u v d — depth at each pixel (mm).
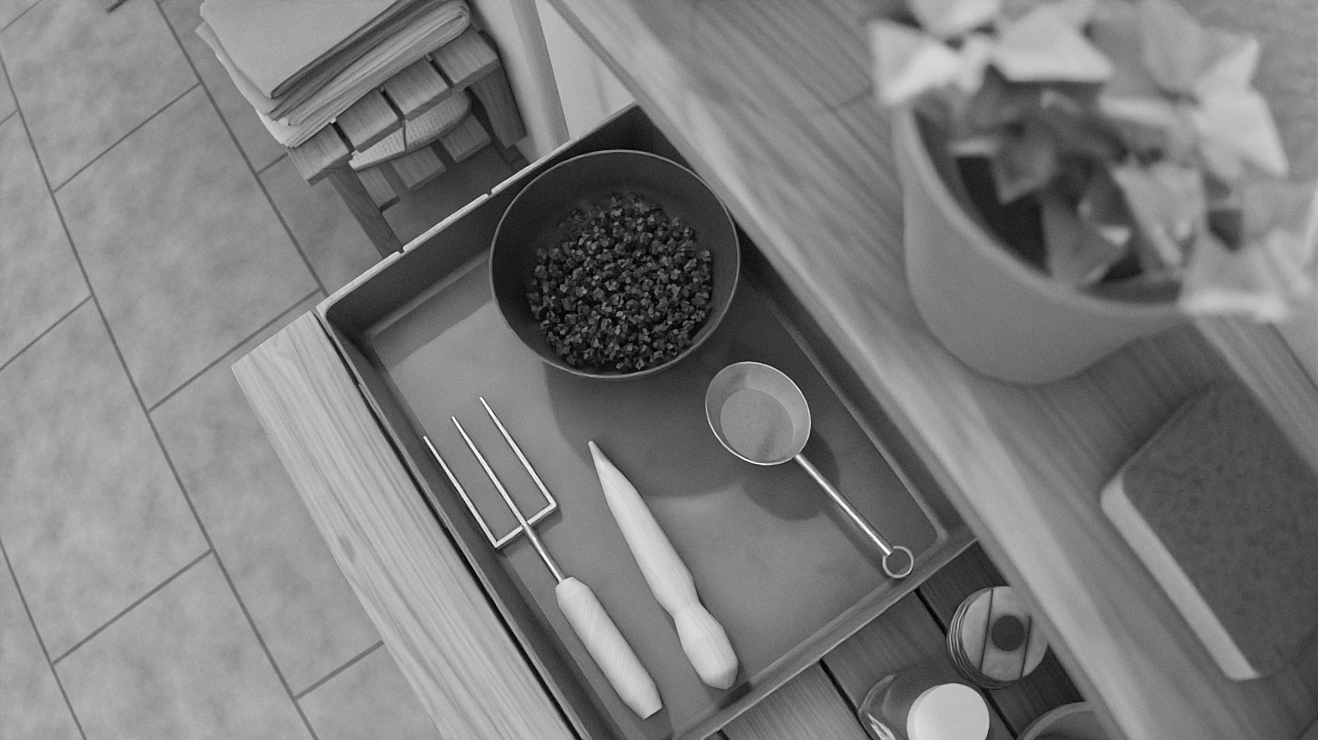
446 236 864
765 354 848
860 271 397
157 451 1867
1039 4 209
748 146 417
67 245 2021
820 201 407
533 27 975
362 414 889
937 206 280
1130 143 208
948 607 781
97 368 1932
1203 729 333
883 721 657
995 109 214
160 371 1907
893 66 188
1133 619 348
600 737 757
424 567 849
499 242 829
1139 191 193
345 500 873
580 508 838
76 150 2084
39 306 1994
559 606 801
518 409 866
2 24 2247
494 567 813
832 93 418
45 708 1775
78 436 1902
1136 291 288
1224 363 365
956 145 241
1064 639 353
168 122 2059
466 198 1901
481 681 819
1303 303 182
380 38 1378
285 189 1966
